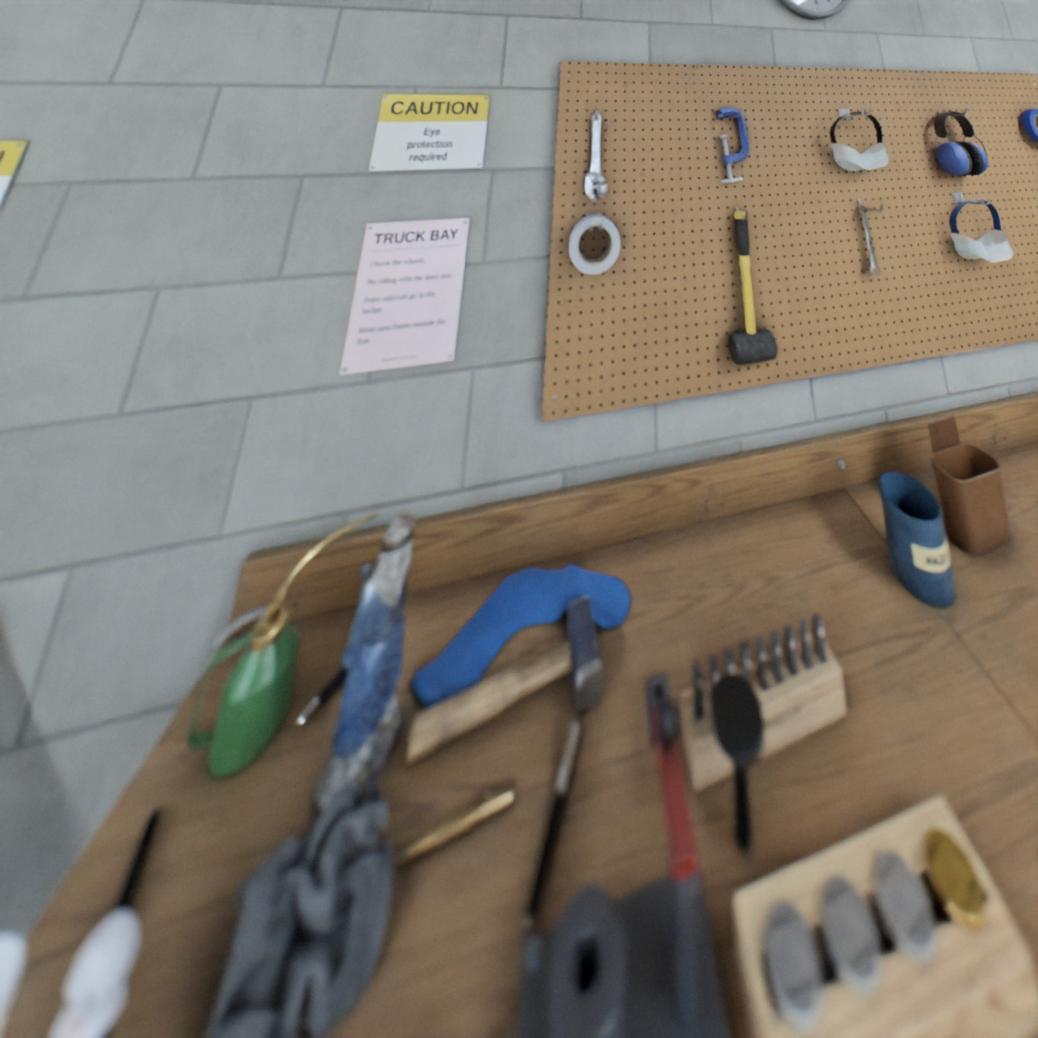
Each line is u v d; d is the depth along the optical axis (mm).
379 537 667
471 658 569
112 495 631
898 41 1246
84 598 596
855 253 990
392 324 766
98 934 310
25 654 570
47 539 604
